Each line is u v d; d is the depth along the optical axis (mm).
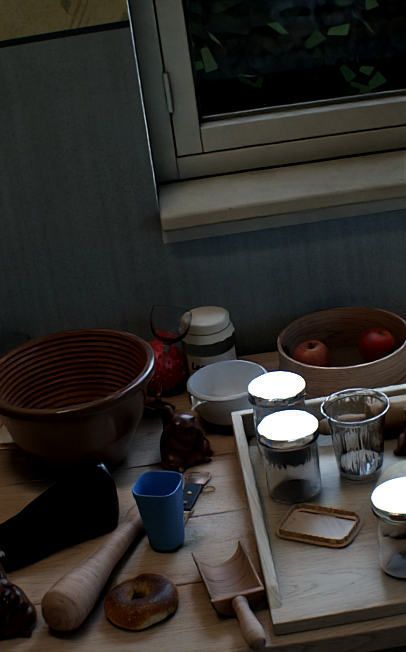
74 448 2045
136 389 2035
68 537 1952
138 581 1825
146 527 1903
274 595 1748
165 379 2292
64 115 2237
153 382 2298
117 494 1987
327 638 1703
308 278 2390
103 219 2318
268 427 1931
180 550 1916
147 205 2313
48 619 1758
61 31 2178
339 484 1977
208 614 1777
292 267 2379
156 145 2407
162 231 2336
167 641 1736
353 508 1918
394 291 2411
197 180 2427
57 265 2347
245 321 2416
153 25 2316
